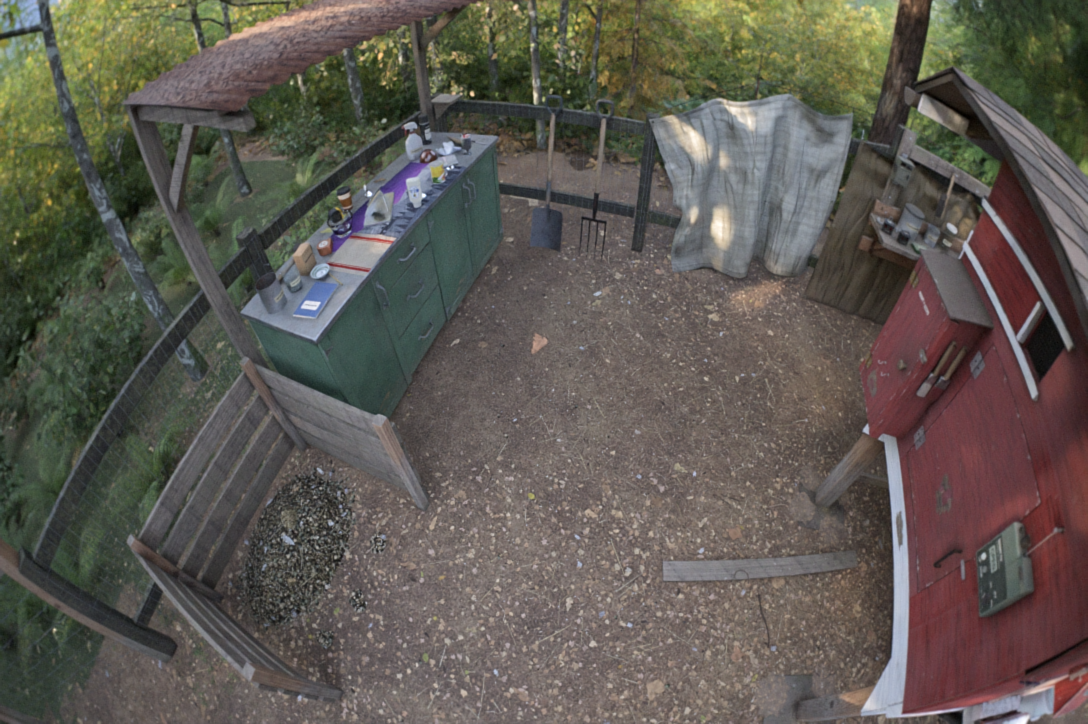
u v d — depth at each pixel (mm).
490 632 1684
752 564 1807
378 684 1506
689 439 2275
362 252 1909
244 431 1809
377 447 1800
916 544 989
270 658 1381
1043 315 560
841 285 2779
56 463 1694
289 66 928
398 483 2035
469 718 1443
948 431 968
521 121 5124
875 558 1745
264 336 1789
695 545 1908
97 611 954
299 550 1769
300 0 3823
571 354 2660
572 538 1957
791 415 2345
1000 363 748
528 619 1722
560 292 3011
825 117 2017
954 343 916
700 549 1890
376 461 1935
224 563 1715
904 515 1115
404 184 2317
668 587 1789
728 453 2211
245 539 1873
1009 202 702
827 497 1895
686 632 1653
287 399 1871
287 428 2069
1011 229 703
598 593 1790
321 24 1235
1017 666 368
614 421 2359
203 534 1573
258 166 4926
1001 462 677
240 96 786
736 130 2352
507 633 1682
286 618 1635
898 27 2225
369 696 1467
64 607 776
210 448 1599
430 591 1792
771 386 2482
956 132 931
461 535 1966
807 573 1749
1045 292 546
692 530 1955
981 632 547
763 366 2576
